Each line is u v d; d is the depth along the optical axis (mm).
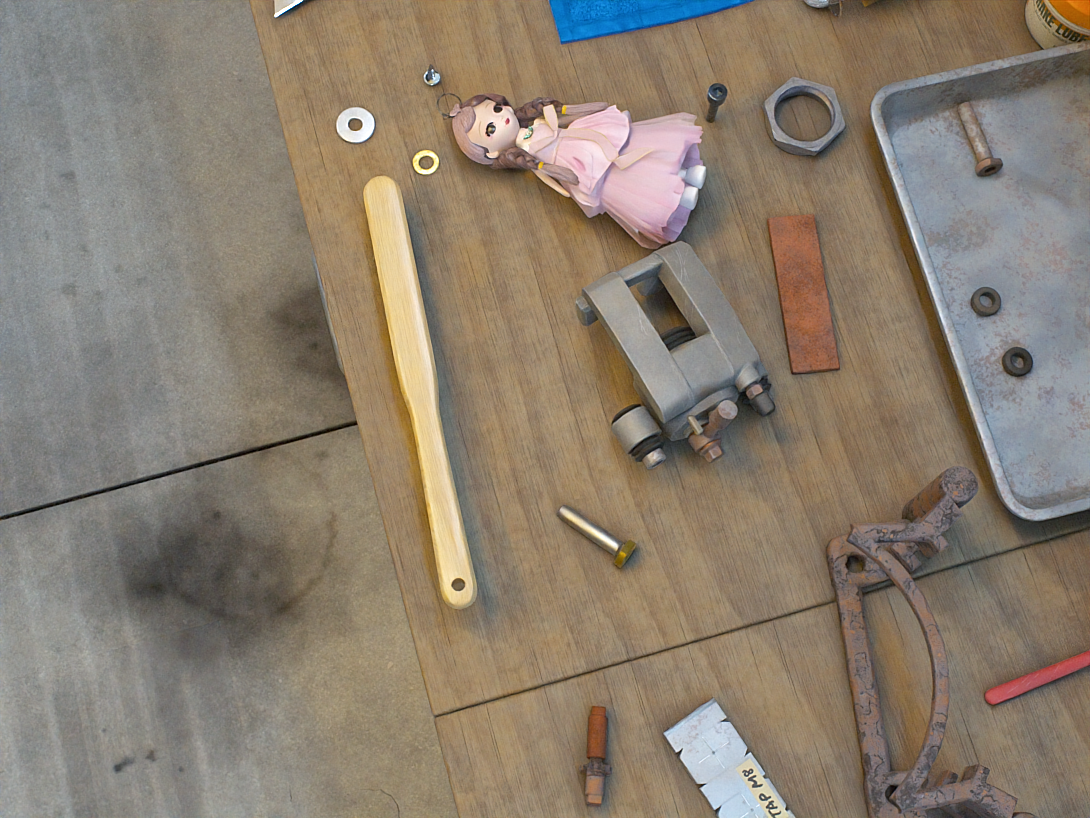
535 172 968
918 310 978
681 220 978
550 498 937
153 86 2016
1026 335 970
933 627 827
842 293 980
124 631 1803
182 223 1958
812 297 974
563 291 977
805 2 1043
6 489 1851
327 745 1767
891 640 915
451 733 894
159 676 1788
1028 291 978
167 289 1931
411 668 1795
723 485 941
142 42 2035
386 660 1798
